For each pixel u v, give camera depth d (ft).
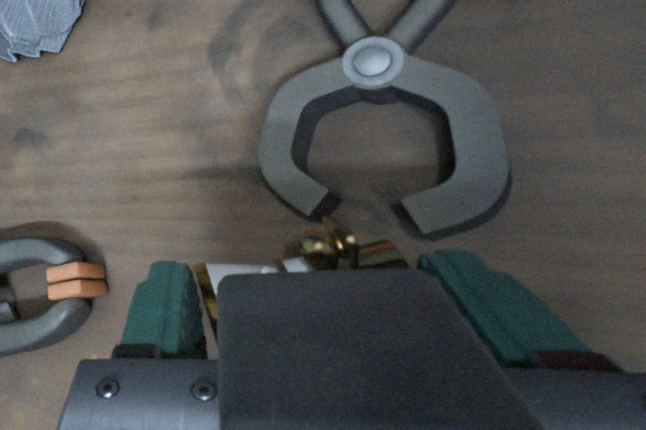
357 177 0.711
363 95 0.701
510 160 0.627
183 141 0.877
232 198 0.801
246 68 0.848
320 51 0.787
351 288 0.277
